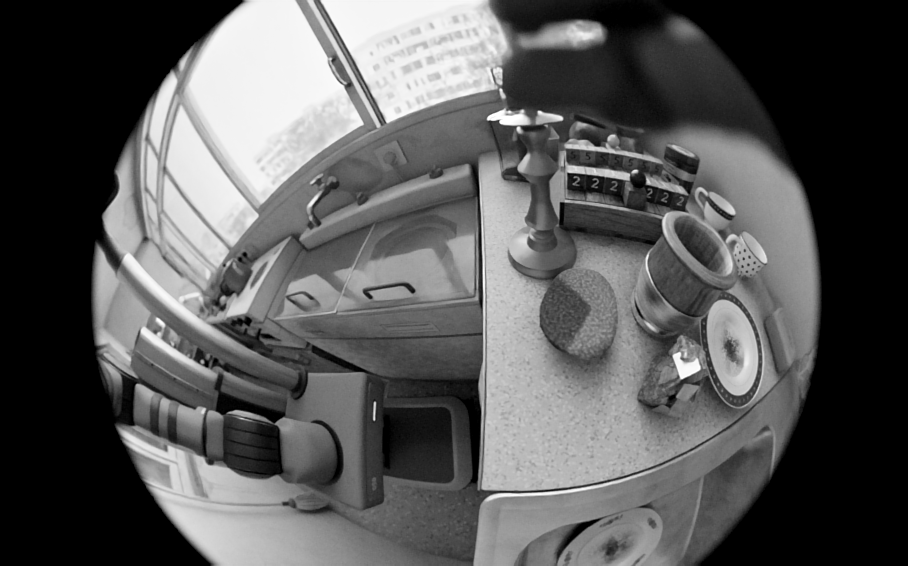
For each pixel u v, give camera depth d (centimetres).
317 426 28.9
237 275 64.7
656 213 16.1
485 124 42.8
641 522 8.6
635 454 9.4
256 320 58.5
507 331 20.0
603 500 8.2
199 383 16.4
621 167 22.7
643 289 13.3
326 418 32.3
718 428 5.4
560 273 19.8
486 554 7.8
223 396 21.1
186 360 14.9
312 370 136.1
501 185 35.7
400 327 43.7
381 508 67.9
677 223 9.7
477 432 84.7
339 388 35.6
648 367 13.0
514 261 23.6
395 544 50.9
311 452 22.4
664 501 9.3
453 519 59.7
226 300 72.2
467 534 52.8
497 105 37.7
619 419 11.8
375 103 40.7
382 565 31.0
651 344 13.8
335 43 18.9
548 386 15.8
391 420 75.8
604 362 15.0
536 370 17.0
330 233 62.8
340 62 24.3
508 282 23.1
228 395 22.4
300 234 78.2
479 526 10.1
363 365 86.4
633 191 15.9
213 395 18.7
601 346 13.2
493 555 7.7
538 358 17.5
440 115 41.8
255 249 85.2
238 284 65.7
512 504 10.7
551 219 18.6
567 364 16.3
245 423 15.1
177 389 10.4
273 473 14.8
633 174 14.8
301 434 23.5
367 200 56.9
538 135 11.8
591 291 16.8
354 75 30.8
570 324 15.7
